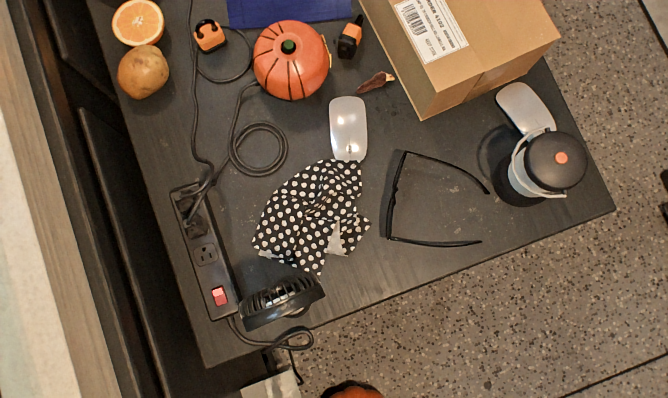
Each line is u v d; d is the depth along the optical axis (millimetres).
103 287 581
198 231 751
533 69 855
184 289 793
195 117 835
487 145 832
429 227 809
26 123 572
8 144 521
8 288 496
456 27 729
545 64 857
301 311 763
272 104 845
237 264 799
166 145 833
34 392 479
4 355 485
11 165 517
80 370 495
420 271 797
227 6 868
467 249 803
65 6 823
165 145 833
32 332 489
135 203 804
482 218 812
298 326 783
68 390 480
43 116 616
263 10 868
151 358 674
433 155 830
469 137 835
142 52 791
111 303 578
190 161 828
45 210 542
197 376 791
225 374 952
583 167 678
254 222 811
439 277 796
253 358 1254
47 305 493
